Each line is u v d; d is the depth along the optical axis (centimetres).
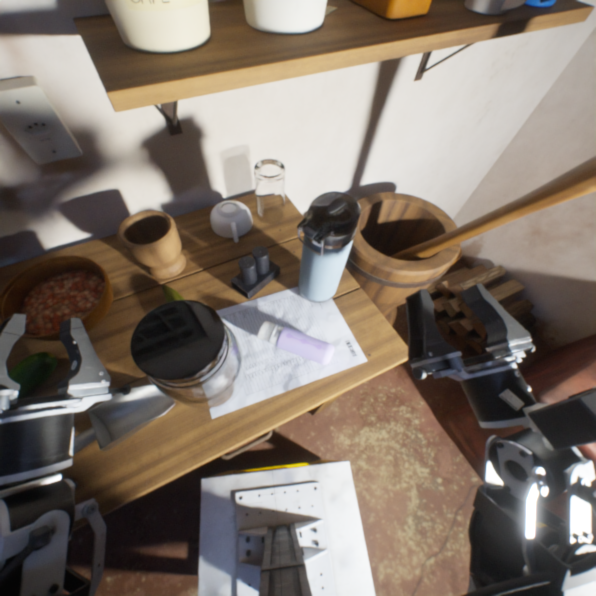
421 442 121.8
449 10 48.7
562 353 118.6
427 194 129.7
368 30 43.2
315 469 75.7
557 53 93.1
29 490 26.6
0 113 44.6
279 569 41.8
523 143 120.7
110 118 54.7
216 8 46.1
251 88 61.4
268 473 74.9
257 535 63.2
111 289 58.3
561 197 49.9
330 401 102.2
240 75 36.1
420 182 119.3
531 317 138.7
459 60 78.7
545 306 139.8
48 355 52.3
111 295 57.8
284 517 69.6
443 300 149.7
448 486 114.0
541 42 86.4
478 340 131.8
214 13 44.9
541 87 103.6
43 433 27.0
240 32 41.4
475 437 107.9
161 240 55.9
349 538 68.7
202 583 64.0
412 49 43.4
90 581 25.4
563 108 105.5
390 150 95.7
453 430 118.4
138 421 50.5
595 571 23.8
